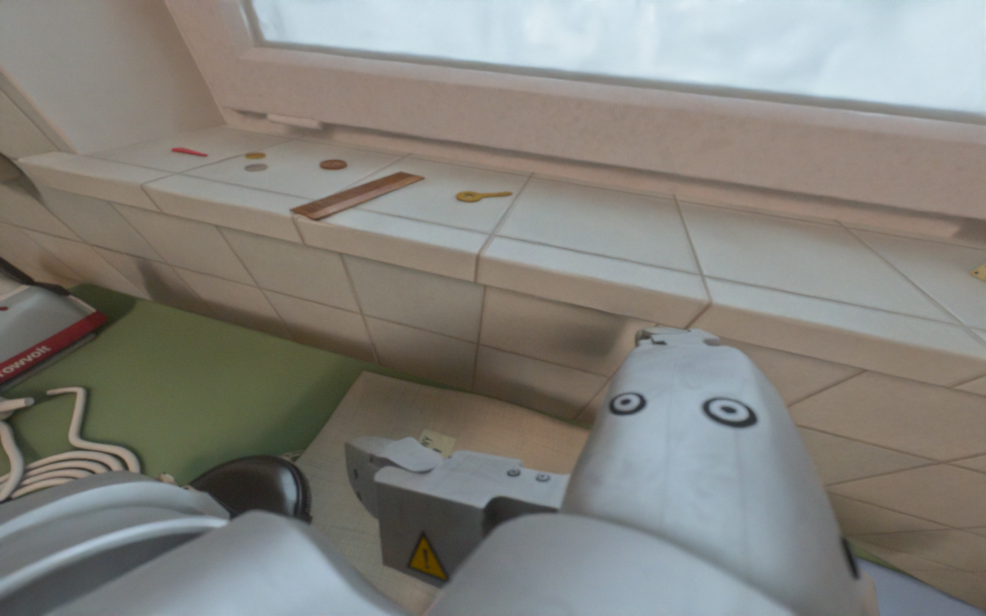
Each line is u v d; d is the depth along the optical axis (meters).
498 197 0.304
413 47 0.314
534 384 0.409
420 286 0.323
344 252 0.264
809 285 0.221
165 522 0.063
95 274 0.559
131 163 0.308
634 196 0.329
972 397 0.236
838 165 0.269
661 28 0.254
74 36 0.293
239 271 0.406
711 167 0.297
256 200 0.265
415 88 0.318
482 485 0.078
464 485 0.078
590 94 0.284
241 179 0.296
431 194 0.299
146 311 0.404
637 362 0.089
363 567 0.228
